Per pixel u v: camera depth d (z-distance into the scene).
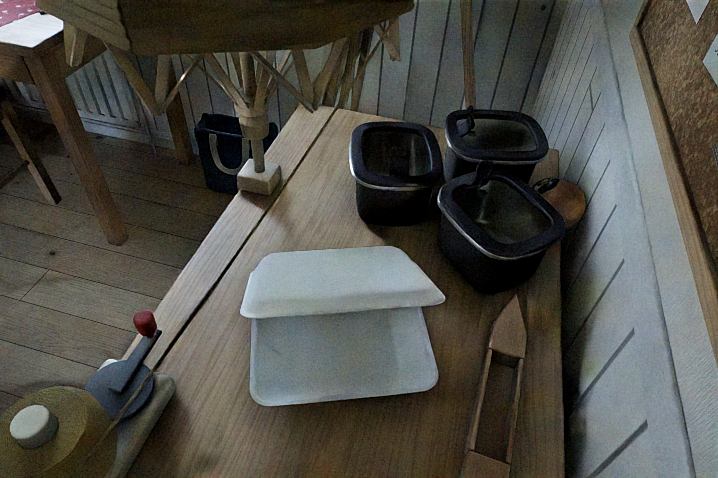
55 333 1.495
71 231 1.793
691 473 0.331
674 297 0.415
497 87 1.596
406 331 0.603
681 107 0.457
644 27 0.617
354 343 0.610
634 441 0.427
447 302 0.664
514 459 0.522
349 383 0.572
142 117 1.996
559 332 0.638
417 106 1.719
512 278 0.658
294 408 0.551
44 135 2.193
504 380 0.581
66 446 0.408
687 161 0.420
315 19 0.443
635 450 0.422
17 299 1.575
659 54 0.544
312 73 1.741
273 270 0.550
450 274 0.699
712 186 0.371
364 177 0.688
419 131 0.777
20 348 1.454
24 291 1.598
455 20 1.490
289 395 0.555
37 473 0.392
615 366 0.502
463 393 0.573
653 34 0.578
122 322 1.532
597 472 0.487
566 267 0.770
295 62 0.505
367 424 0.542
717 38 0.415
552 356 0.613
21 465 0.396
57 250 1.726
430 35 1.540
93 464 0.424
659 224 0.475
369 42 1.419
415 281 0.499
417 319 0.599
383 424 0.543
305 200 0.795
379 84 1.700
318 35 0.457
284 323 0.625
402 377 0.578
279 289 0.487
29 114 2.253
